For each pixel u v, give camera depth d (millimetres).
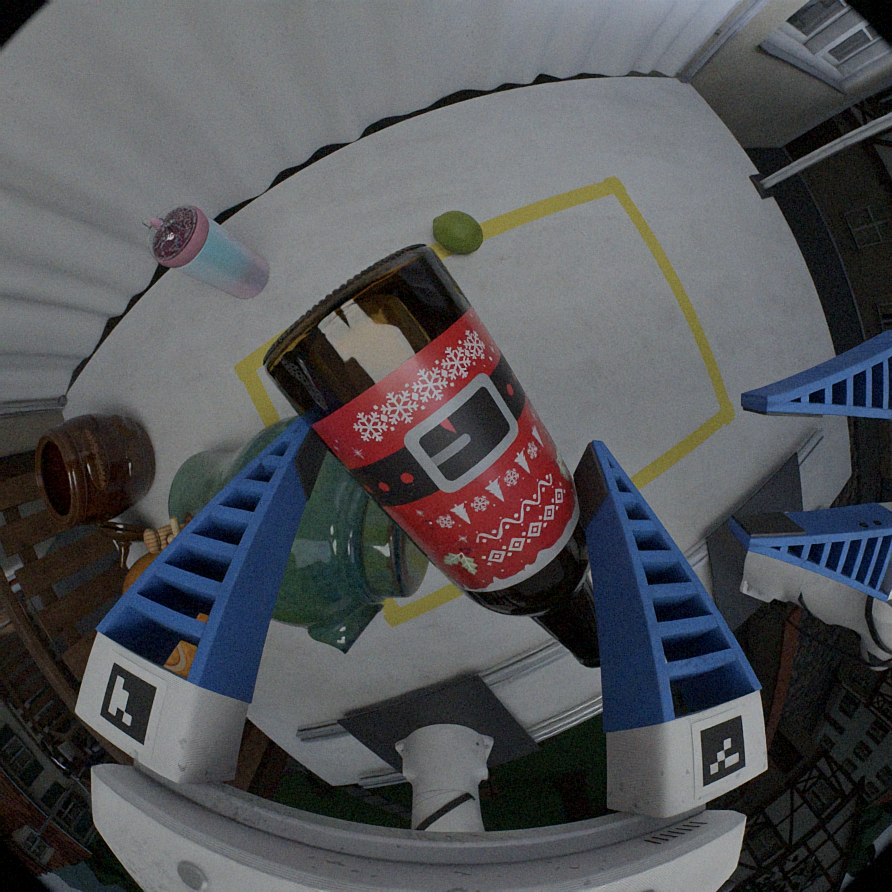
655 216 437
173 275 429
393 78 314
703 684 62
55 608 487
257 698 537
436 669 528
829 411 58
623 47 294
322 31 178
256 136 311
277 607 269
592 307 458
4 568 833
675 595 68
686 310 459
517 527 98
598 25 240
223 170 324
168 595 64
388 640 517
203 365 452
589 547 101
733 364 473
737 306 459
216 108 218
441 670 529
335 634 325
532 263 448
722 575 486
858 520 60
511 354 464
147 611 52
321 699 536
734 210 432
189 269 288
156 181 263
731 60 336
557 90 398
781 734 5816
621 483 97
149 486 456
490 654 526
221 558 68
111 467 349
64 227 198
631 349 467
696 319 461
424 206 432
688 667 54
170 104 165
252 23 128
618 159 422
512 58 329
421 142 415
